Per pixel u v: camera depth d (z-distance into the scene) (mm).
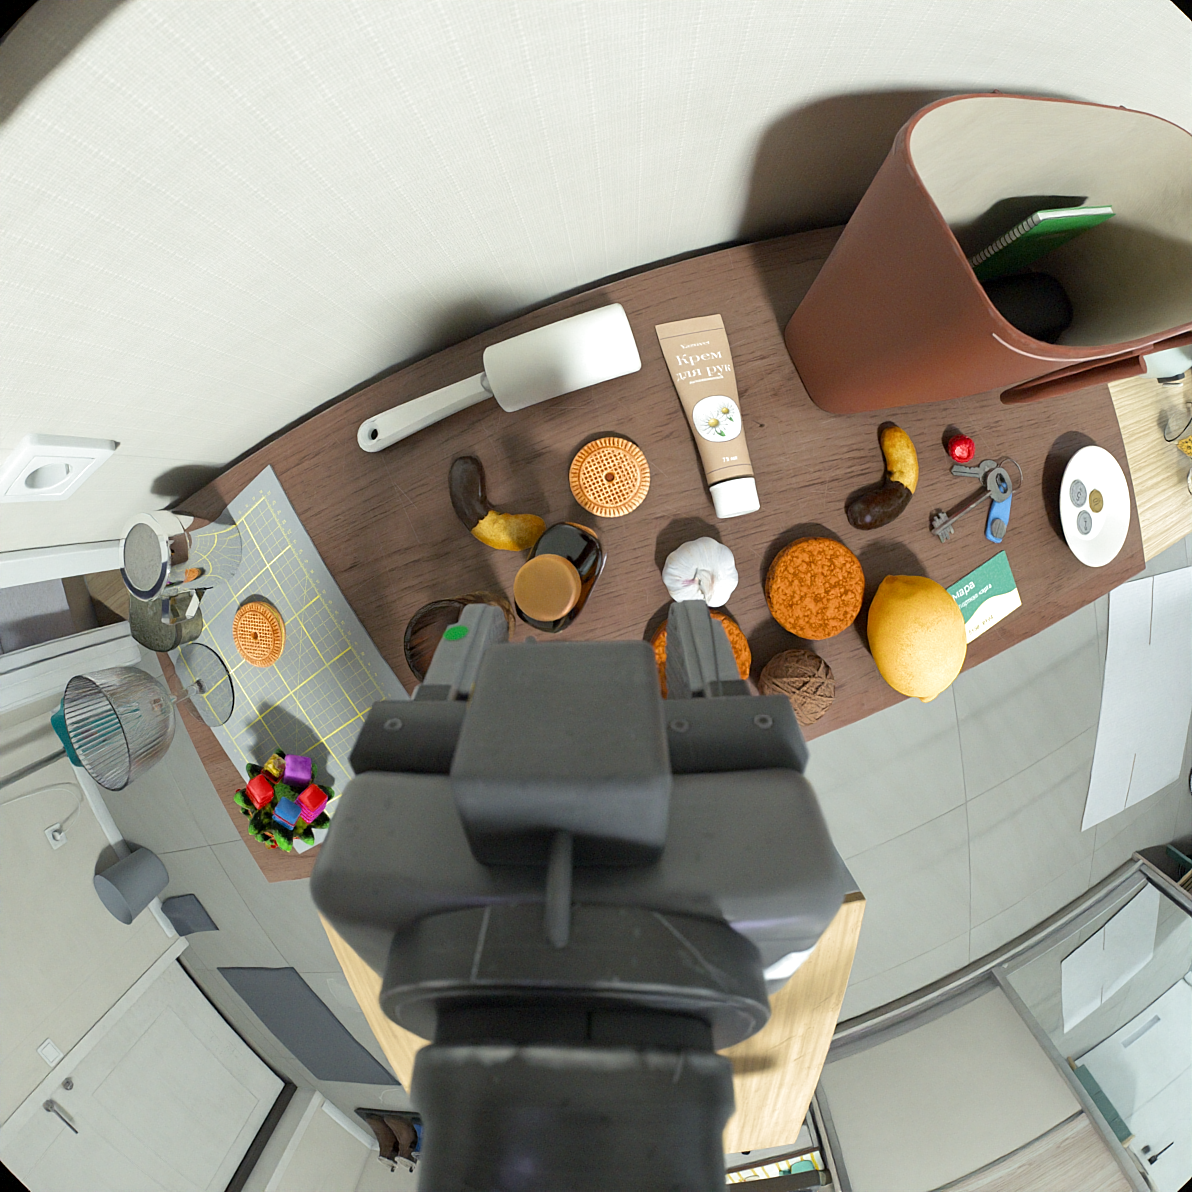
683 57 158
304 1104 1577
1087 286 287
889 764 1296
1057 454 365
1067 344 306
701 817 89
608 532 394
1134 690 1226
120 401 234
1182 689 1215
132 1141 745
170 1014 1354
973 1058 1052
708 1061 59
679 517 390
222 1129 1167
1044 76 147
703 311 366
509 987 58
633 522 392
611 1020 62
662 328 368
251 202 158
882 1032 1350
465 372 380
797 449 379
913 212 149
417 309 332
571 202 267
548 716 82
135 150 93
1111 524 357
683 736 107
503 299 370
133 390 233
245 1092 1428
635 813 73
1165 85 102
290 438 392
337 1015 1549
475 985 59
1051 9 86
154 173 110
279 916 1475
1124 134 127
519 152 205
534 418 384
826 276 256
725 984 63
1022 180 204
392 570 405
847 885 446
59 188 82
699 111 203
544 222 281
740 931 75
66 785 1317
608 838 76
